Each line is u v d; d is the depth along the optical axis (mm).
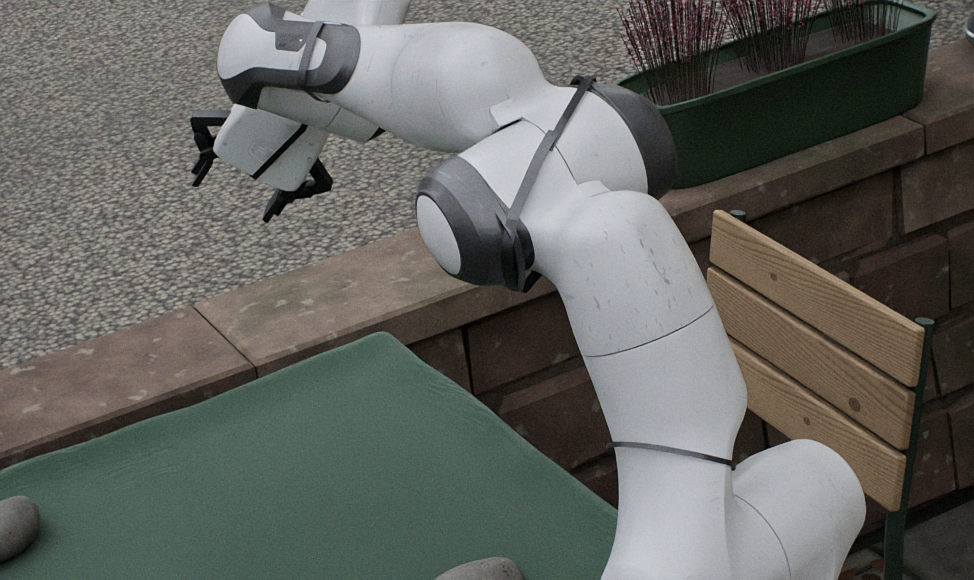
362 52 1734
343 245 4845
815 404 2413
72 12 6930
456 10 6325
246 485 2401
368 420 2499
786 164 3062
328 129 1941
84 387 2740
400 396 2541
